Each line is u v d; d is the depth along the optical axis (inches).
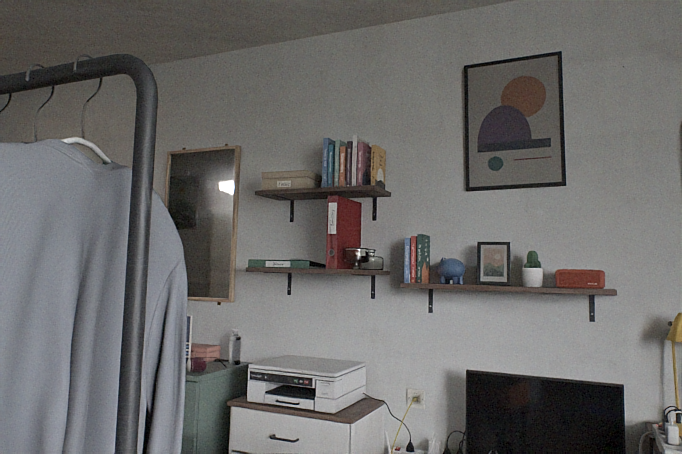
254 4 96.04
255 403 89.73
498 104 91.35
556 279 81.20
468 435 83.02
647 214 81.25
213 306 112.11
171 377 32.61
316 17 100.36
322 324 101.51
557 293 85.31
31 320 24.28
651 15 83.65
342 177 95.34
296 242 105.51
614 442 74.99
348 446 81.87
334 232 91.12
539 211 87.61
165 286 33.55
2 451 23.36
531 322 86.47
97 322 27.89
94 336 26.27
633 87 83.71
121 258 28.71
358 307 98.88
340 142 96.89
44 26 107.00
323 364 92.33
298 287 104.37
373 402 92.49
